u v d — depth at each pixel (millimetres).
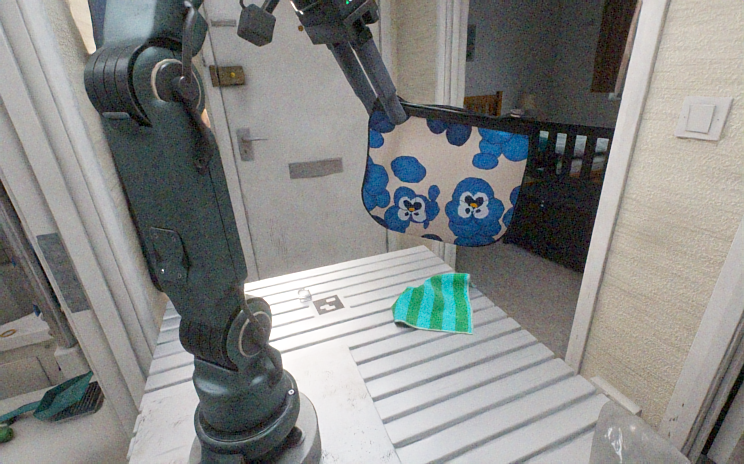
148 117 243
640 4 3976
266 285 855
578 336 1175
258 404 367
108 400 792
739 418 908
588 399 528
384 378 579
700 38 751
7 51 528
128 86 231
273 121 1873
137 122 245
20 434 984
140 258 856
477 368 591
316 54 1838
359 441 465
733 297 770
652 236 916
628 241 976
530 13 4542
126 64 229
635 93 873
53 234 639
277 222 2076
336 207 2186
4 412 1054
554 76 5000
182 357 642
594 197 2453
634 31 4083
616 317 1053
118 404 799
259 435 370
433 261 931
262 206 2009
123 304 728
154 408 526
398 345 648
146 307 774
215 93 1713
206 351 336
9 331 1176
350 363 592
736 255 751
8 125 565
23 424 1013
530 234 2632
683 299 876
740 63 701
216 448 362
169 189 267
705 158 782
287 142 1938
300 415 452
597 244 1047
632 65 871
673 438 949
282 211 2064
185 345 347
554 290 2234
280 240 2122
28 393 1123
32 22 540
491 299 2173
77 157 618
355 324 708
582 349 1172
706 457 997
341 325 707
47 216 627
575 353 1201
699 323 854
